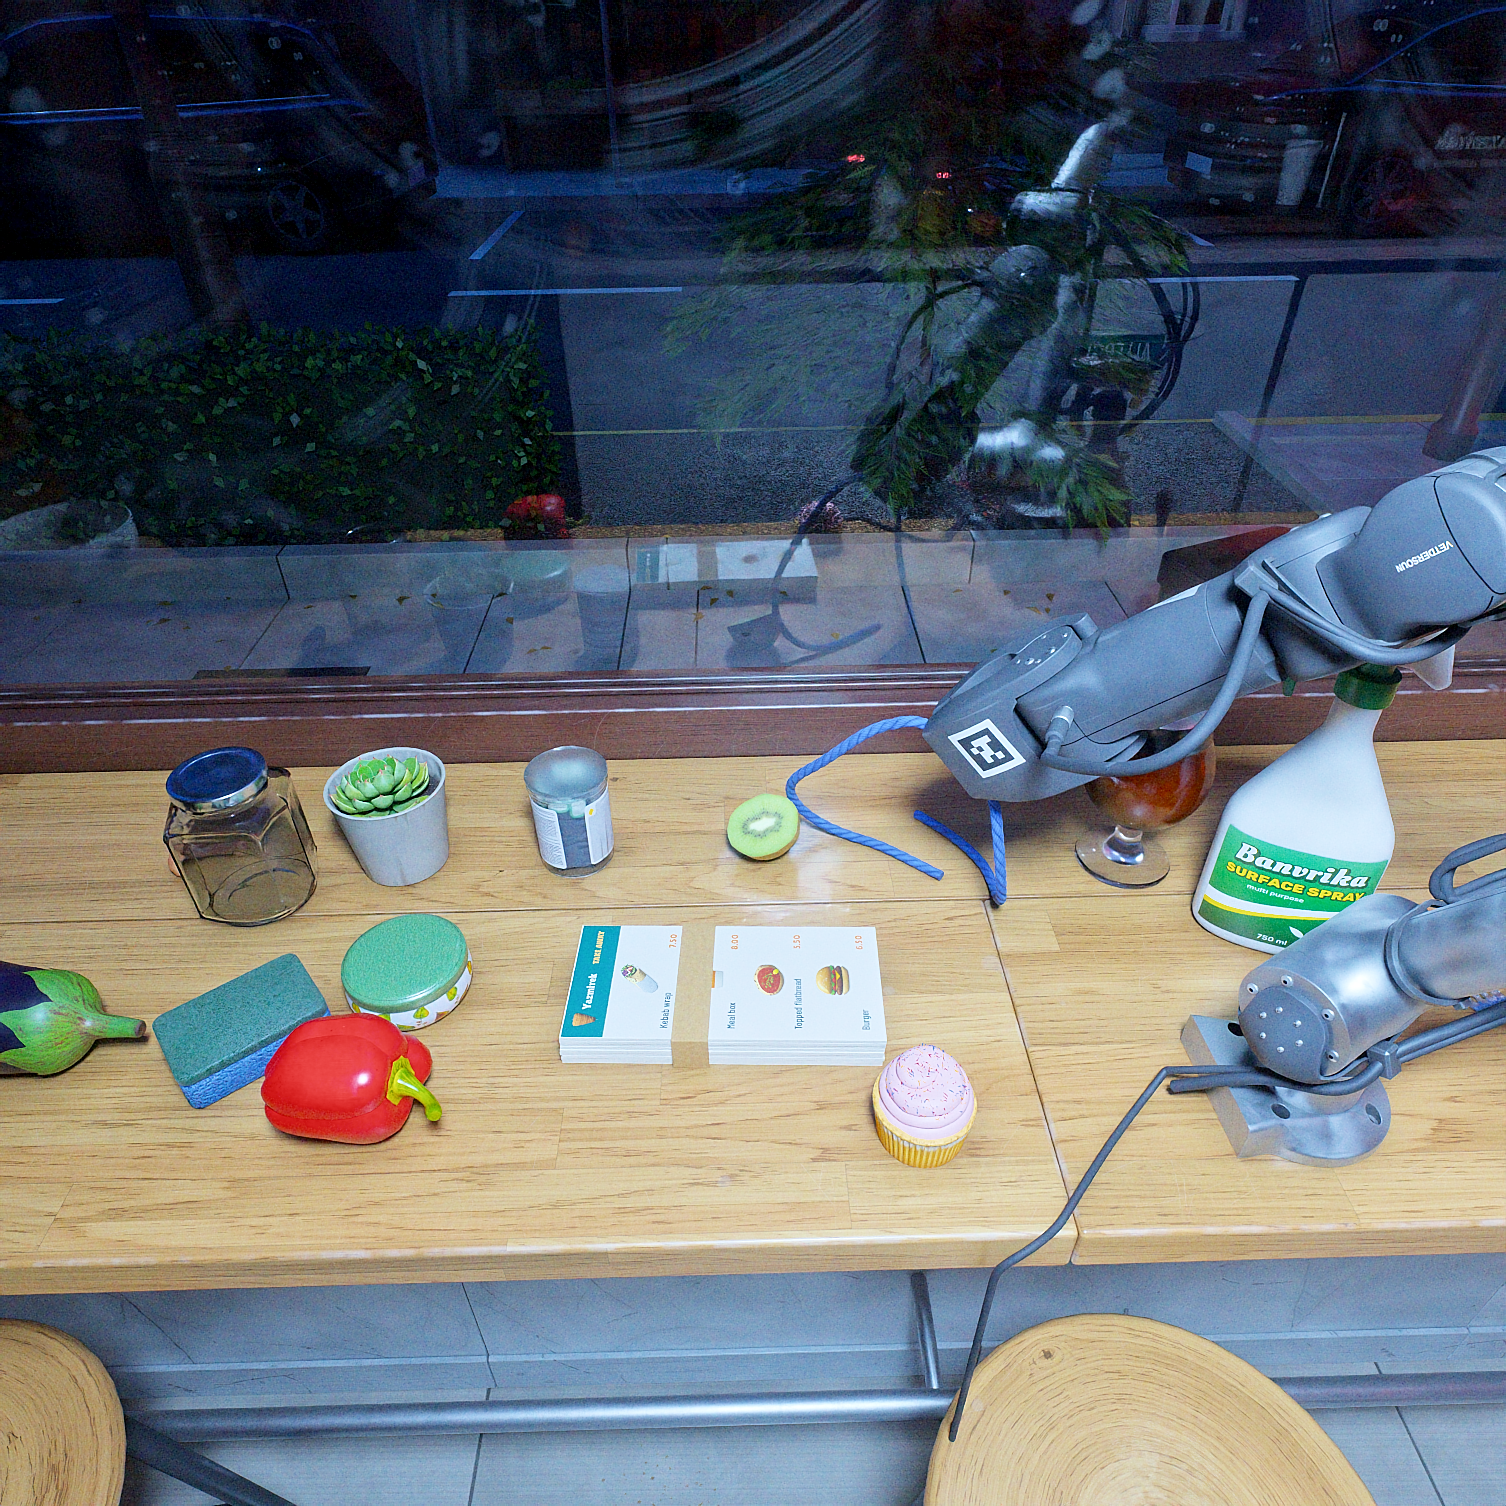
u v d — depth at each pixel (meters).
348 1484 1.196
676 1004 0.673
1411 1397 1.032
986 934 0.757
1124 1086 0.651
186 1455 0.883
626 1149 0.620
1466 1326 1.253
